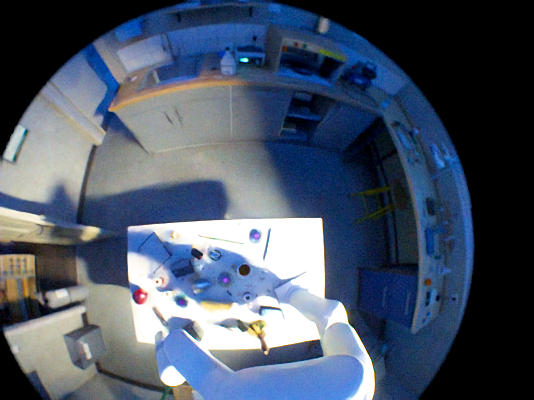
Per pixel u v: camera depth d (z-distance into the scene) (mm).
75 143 1286
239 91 886
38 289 1575
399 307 852
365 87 712
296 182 1618
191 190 1632
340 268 1549
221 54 778
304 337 652
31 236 713
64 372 858
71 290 1310
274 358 1499
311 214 1593
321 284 668
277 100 956
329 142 1416
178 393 1181
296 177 1622
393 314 907
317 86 751
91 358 1203
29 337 594
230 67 691
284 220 689
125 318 1555
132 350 1526
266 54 758
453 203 494
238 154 1650
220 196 1621
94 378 1251
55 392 576
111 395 1082
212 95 917
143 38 491
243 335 660
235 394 137
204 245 689
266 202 1609
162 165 1661
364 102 735
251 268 625
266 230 688
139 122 1072
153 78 889
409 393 531
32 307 1454
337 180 1614
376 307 1152
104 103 1445
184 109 1035
